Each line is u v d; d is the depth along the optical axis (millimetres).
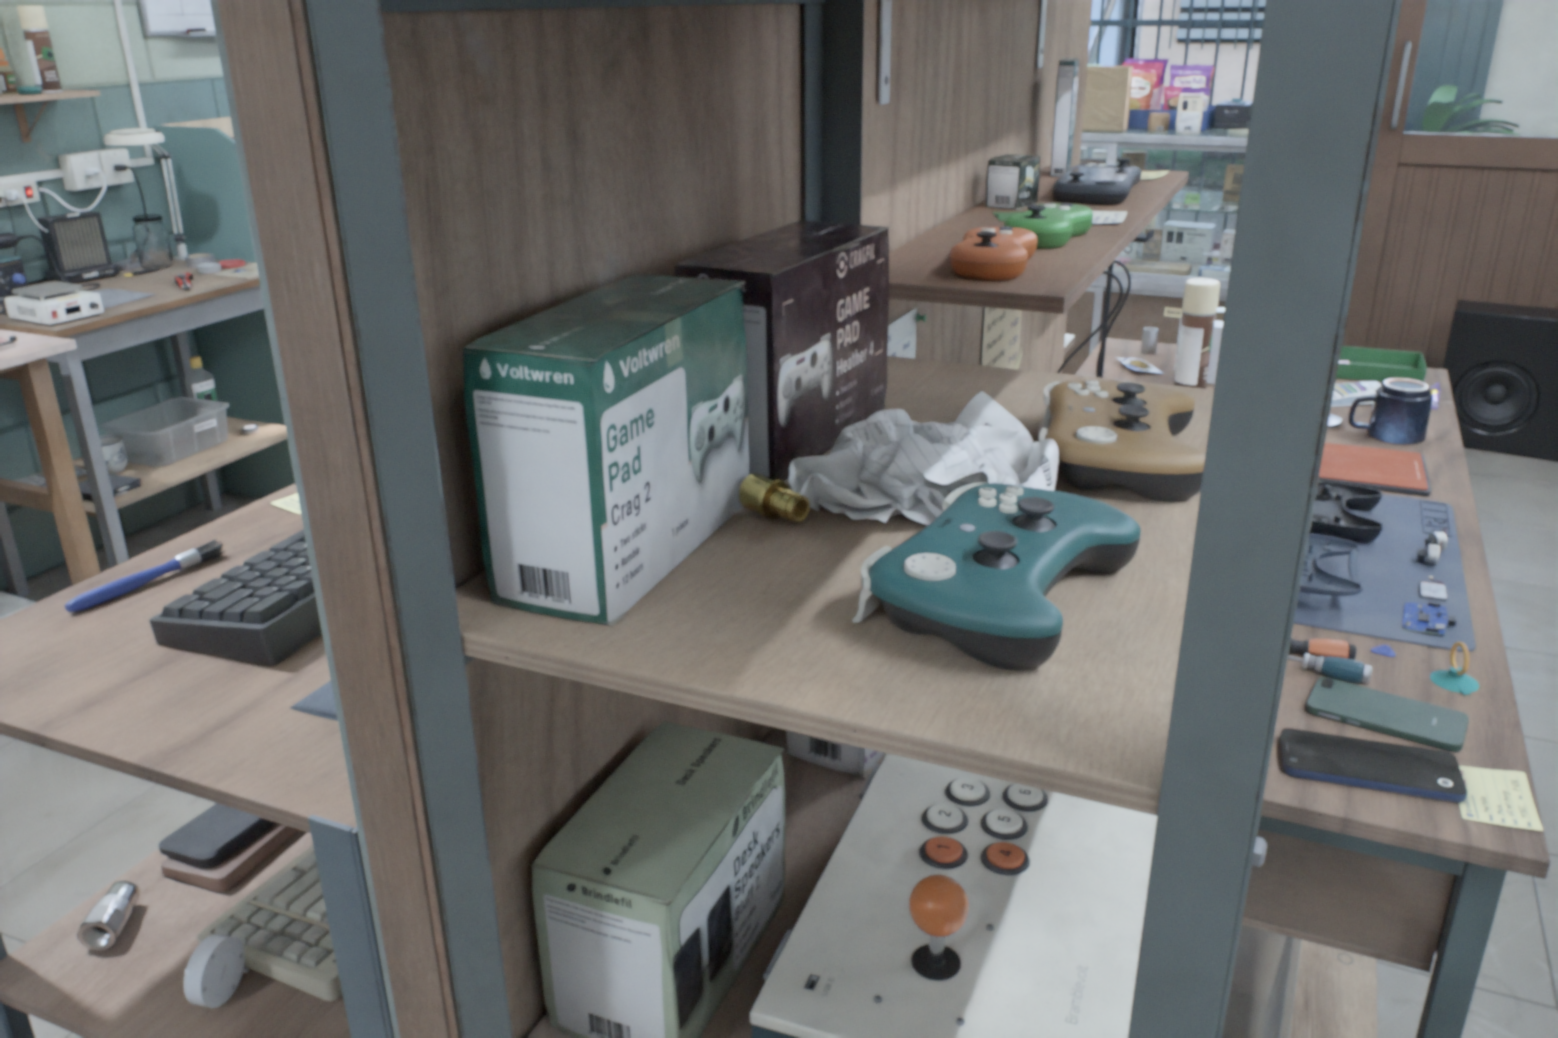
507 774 716
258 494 3731
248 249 3383
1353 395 2098
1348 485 1677
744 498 712
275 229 539
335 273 536
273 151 524
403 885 675
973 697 530
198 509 3669
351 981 736
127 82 3279
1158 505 727
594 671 562
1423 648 1313
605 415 559
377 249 520
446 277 599
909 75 1181
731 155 861
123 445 3103
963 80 1348
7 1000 942
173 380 3551
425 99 567
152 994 939
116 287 3039
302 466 587
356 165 509
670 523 638
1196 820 462
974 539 603
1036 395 929
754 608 610
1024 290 1034
